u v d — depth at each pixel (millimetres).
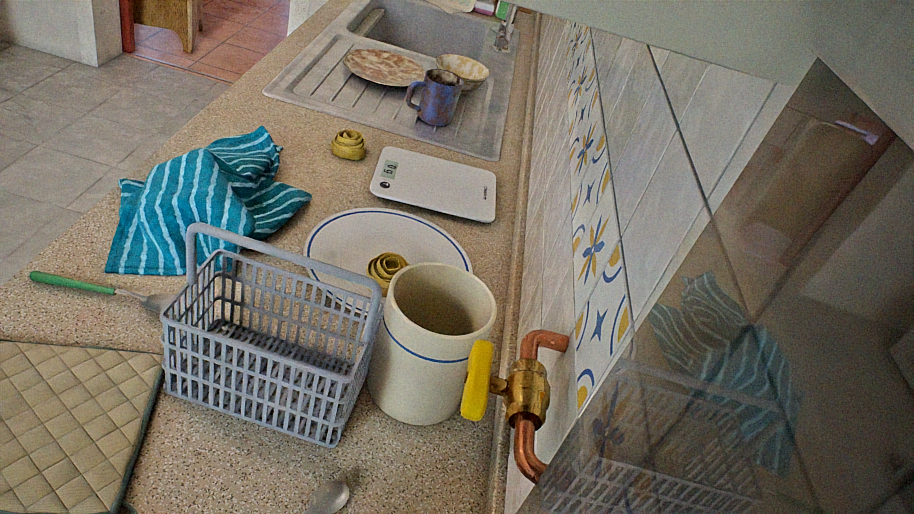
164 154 1011
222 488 607
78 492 560
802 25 197
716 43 204
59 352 666
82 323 717
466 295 730
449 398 697
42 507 544
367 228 971
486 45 1787
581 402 469
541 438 554
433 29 1977
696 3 198
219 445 641
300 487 626
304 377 611
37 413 607
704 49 206
